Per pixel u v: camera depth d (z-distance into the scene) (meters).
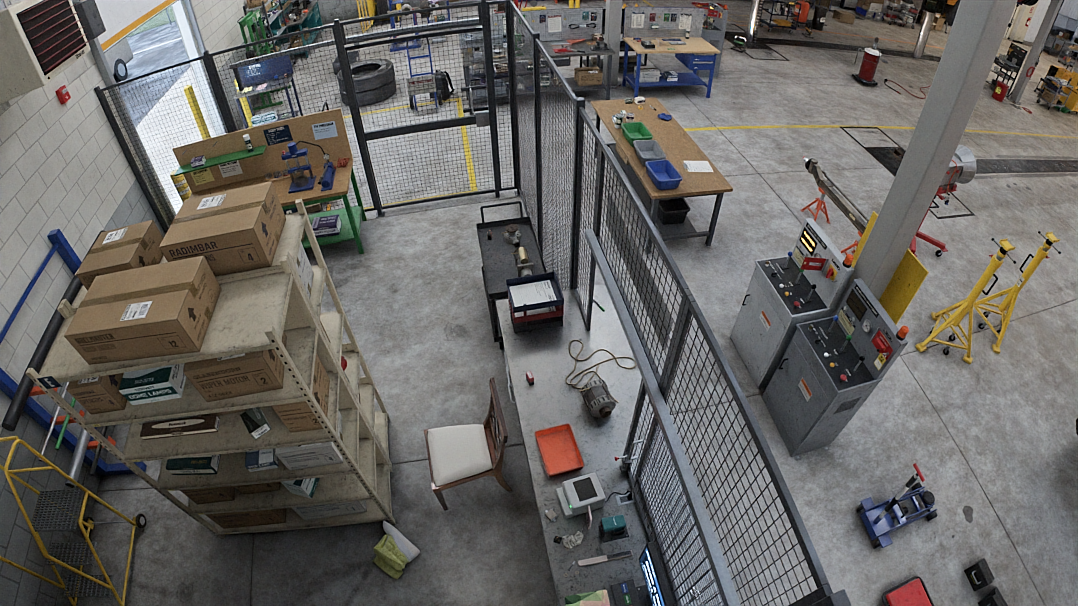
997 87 9.841
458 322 4.943
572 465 2.915
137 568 3.159
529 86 4.359
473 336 4.823
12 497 2.568
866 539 3.337
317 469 2.917
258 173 5.307
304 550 3.416
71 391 2.049
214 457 2.864
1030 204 6.585
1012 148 8.042
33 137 3.162
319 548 3.435
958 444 3.801
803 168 6.859
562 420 3.124
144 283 1.997
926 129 2.500
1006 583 2.881
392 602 3.191
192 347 1.975
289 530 3.517
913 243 5.440
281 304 2.191
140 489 3.639
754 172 6.731
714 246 5.650
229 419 2.684
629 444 2.754
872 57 8.985
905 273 3.174
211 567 3.251
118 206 4.529
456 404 4.322
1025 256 5.623
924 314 4.902
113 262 2.147
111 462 3.790
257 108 8.692
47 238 3.371
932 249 5.669
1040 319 4.795
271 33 8.719
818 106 8.429
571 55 7.409
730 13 12.619
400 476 3.866
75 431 3.461
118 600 2.830
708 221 5.960
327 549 3.434
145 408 2.253
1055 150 8.281
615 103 6.326
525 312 3.462
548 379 3.331
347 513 3.495
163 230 5.486
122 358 1.950
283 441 2.601
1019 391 4.121
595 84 8.130
